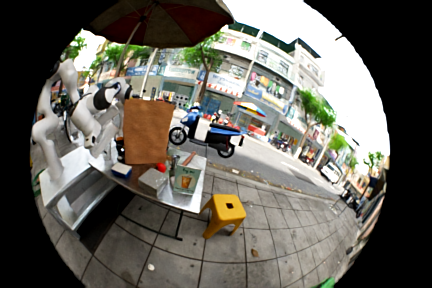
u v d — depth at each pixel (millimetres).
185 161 657
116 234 424
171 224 743
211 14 344
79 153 382
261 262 525
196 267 457
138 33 533
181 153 792
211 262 520
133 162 490
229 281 367
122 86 393
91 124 214
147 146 498
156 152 548
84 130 190
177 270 397
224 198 804
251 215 1079
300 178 3333
